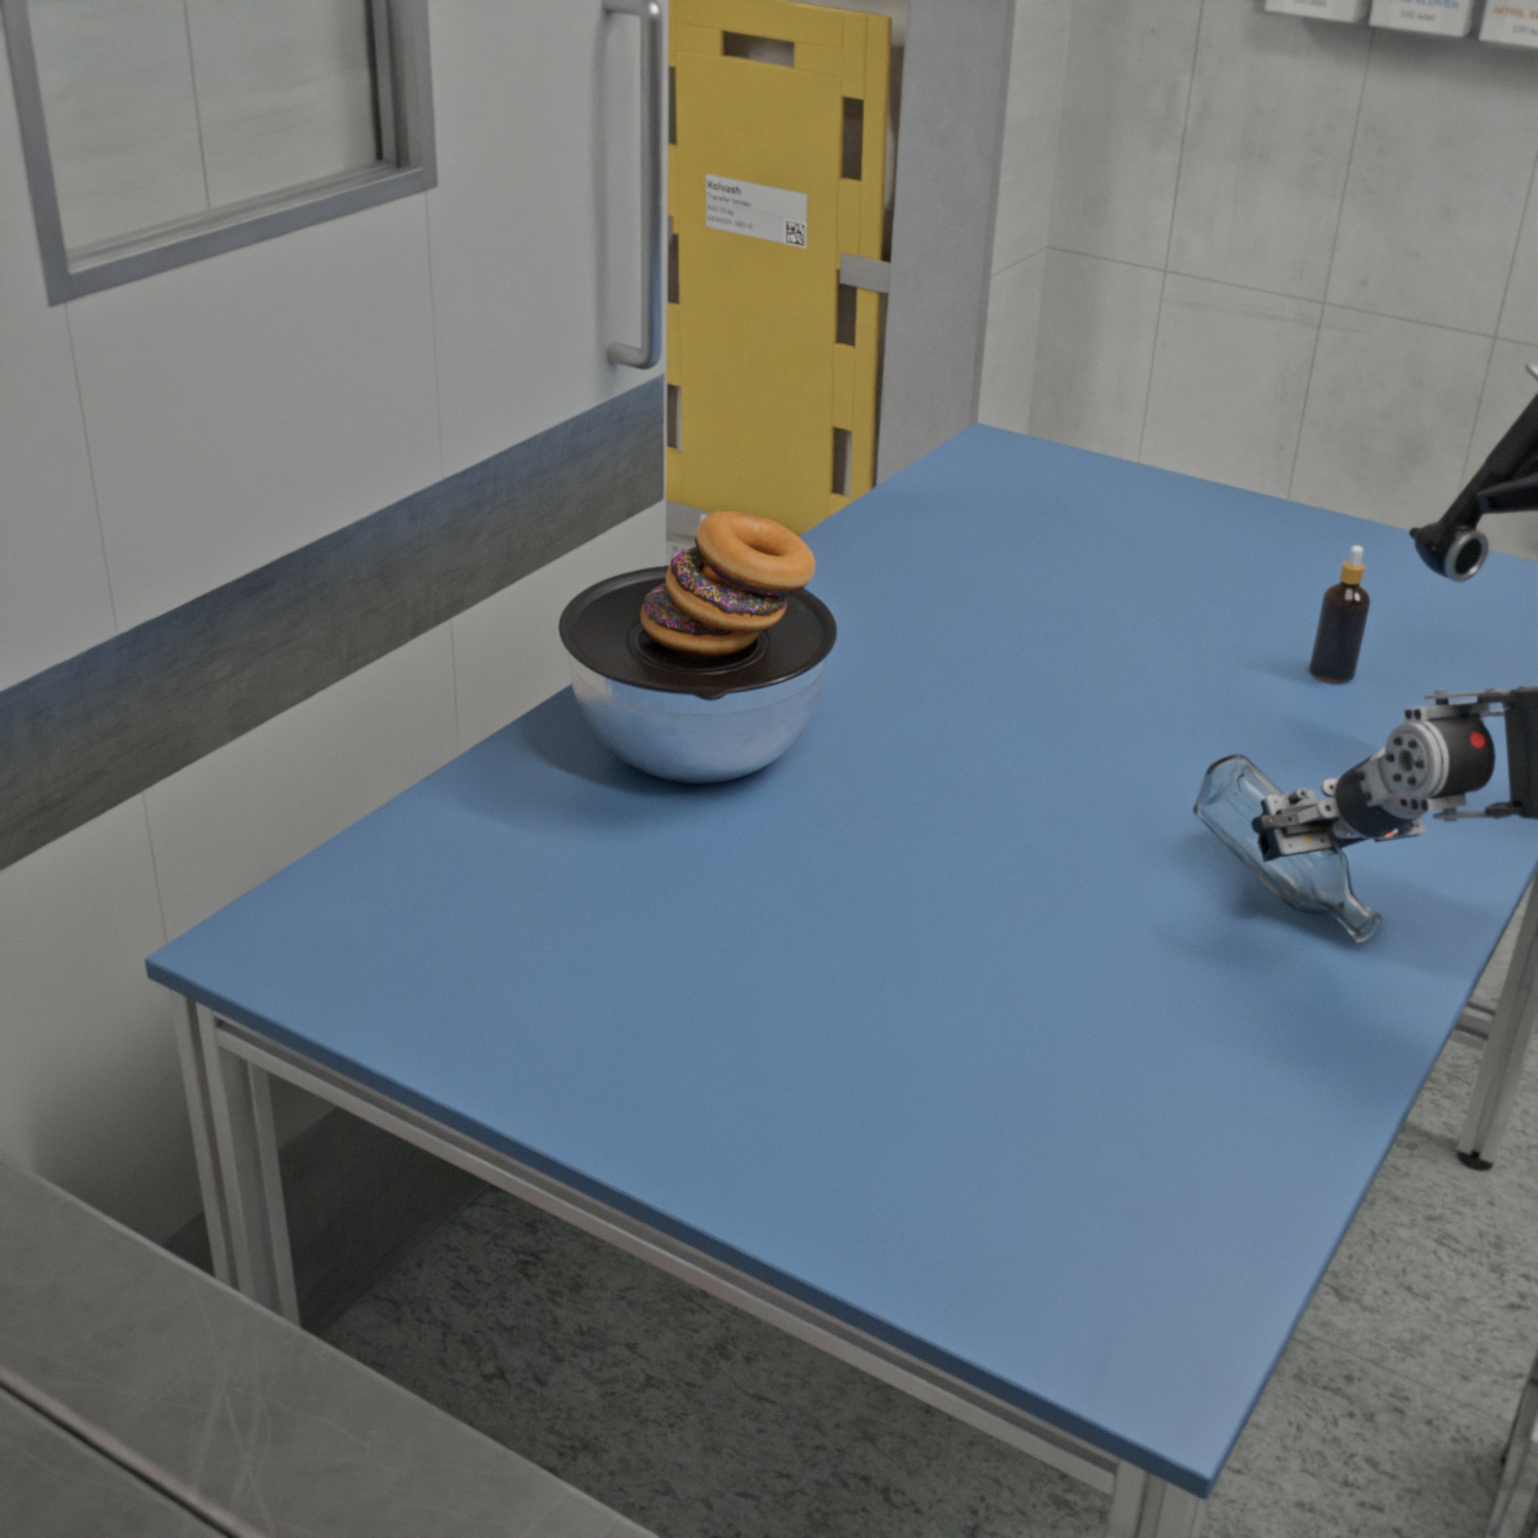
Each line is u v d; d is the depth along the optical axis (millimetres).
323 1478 217
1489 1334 2212
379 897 1516
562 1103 1318
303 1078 1411
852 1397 2104
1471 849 1628
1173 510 2216
